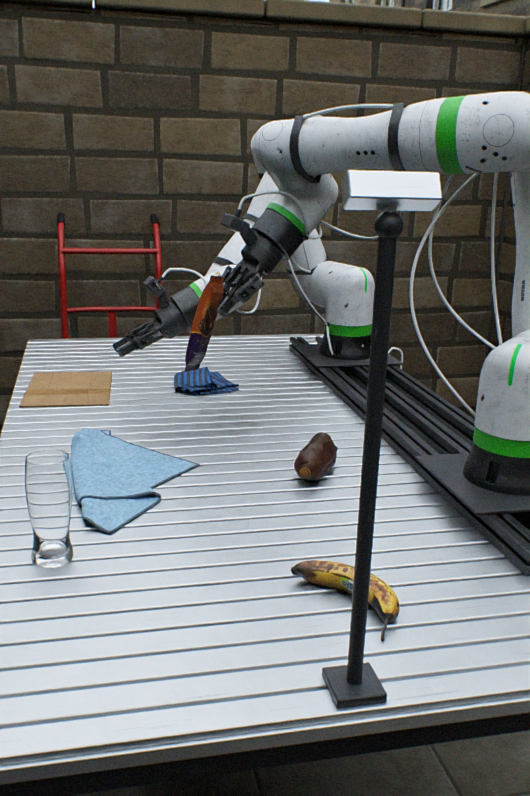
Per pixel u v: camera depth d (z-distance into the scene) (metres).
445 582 1.142
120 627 1.000
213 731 0.829
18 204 3.019
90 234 3.111
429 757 1.963
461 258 3.481
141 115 3.020
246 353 2.407
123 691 0.882
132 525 1.277
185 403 1.910
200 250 3.222
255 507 1.354
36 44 2.866
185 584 1.107
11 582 1.101
